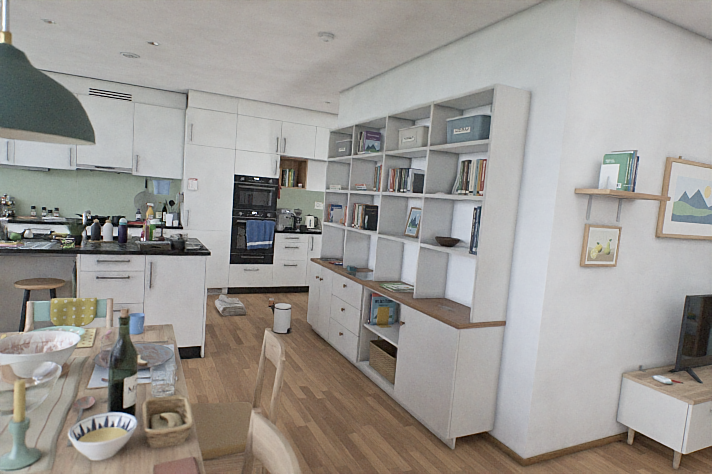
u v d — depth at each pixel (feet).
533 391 8.041
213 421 5.959
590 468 8.231
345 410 9.722
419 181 10.690
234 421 6.000
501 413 8.683
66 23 11.219
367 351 11.911
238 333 14.336
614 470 8.228
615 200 8.416
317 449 8.145
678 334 9.937
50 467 3.351
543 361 8.064
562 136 7.616
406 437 8.806
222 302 16.689
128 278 10.929
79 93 17.008
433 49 10.994
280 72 14.214
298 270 20.678
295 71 13.960
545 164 7.918
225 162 18.663
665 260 9.374
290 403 9.844
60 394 4.478
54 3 9.970
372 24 9.729
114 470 3.383
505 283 8.539
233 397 9.914
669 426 8.342
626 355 9.165
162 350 5.718
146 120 18.056
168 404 4.243
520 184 8.404
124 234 12.219
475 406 8.578
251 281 19.760
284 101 18.682
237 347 13.062
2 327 10.836
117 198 18.887
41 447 3.587
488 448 8.640
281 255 20.229
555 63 7.791
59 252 10.295
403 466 7.831
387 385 10.473
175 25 10.749
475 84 9.654
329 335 13.538
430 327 8.911
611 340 8.881
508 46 8.811
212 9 9.603
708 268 10.161
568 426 8.605
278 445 3.736
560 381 8.340
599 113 7.933
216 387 10.342
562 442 8.582
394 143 11.546
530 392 8.064
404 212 11.933
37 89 3.209
